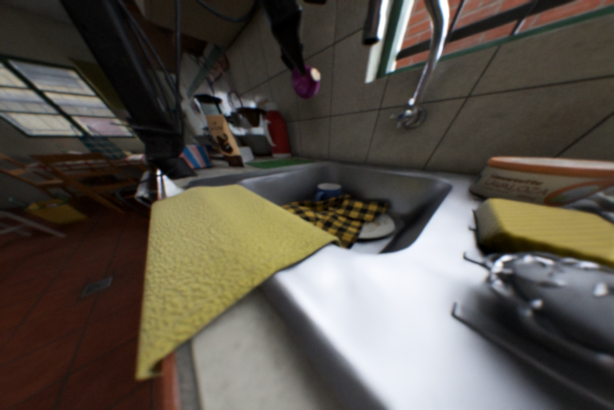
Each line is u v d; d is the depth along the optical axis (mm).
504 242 96
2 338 623
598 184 137
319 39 397
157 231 133
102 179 2214
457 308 69
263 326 67
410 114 292
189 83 1247
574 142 235
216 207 155
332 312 68
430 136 353
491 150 299
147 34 826
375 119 414
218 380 52
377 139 441
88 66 1635
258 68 606
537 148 261
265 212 156
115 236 1286
